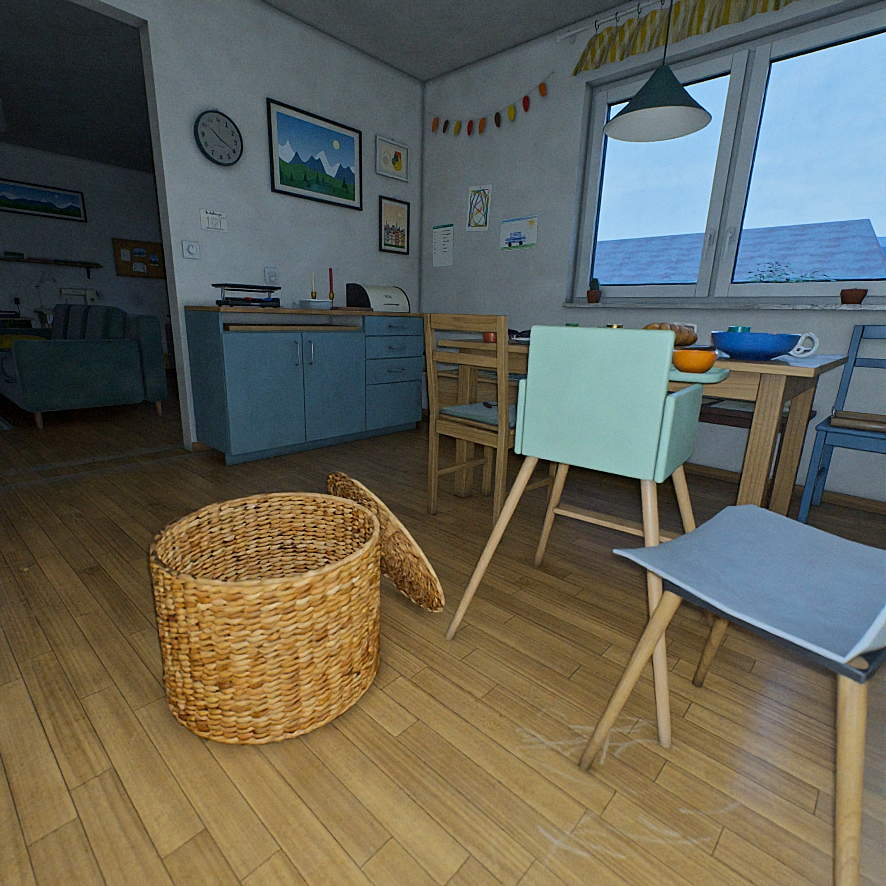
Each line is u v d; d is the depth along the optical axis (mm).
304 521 1435
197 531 1279
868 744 1088
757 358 1608
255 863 817
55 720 1083
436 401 2104
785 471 2081
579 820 900
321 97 3246
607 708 963
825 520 2312
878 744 1089
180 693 1053
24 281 5976
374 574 1148
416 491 2519
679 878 815
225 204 2944
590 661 1313
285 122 3100
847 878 672
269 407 2883
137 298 6842
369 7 2902
